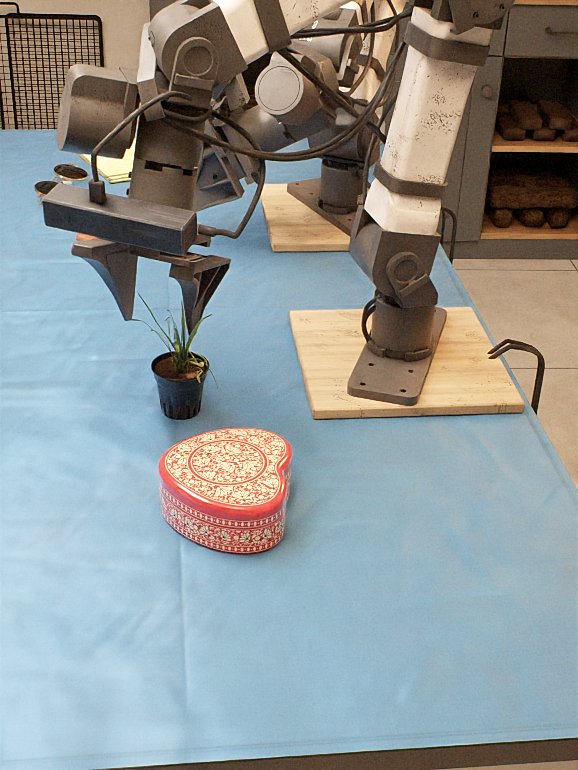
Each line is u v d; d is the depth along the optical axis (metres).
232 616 0.830
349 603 0.847
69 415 1.059
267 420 1.064
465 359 1.155
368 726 0.744
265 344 1.193
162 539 0.905
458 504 0.960
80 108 0.914
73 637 0.806
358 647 0.807
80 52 3.453
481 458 1.022
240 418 1.065
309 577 0.871
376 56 1.399
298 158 0.988
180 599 0.844
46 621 0.819
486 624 0.833
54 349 1.168
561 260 3.491
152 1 2.998
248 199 1.551
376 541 0.913
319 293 1.304
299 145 1.755
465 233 3.402
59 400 1.082
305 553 0.896
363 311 1.127
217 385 1.117
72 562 0.877
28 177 1.594
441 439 1.046
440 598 0.856
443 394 1.093
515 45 3.120
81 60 3.522
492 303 3.213
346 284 1.328
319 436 1.043
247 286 1.313
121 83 0.920
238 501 0.877
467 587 0.868
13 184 1.568
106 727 0.736
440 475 0.996
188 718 0.745
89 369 1.135
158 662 0.788
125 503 0.945
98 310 1.247
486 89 3.146
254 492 0.887
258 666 0.788
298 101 1.207
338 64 1.270
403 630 0.824
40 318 1.226
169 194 0.958
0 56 3.500
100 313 1.241
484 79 3.163
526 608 0.849
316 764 0.727
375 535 0.919
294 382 1.127
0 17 3.364
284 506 0.895
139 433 1.037
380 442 1.038
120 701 0.755
